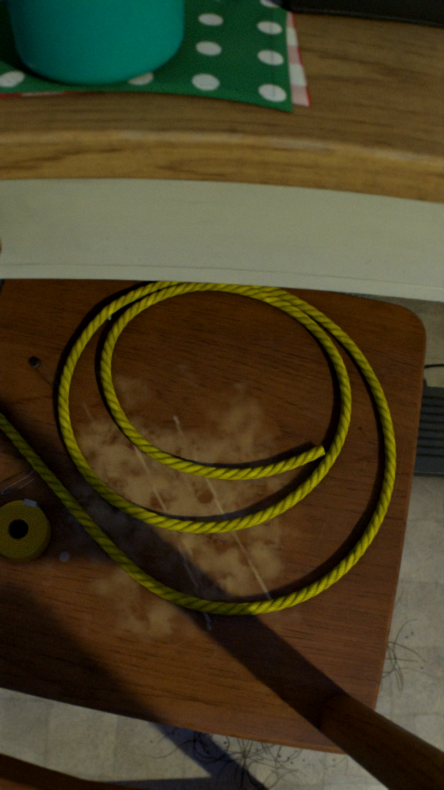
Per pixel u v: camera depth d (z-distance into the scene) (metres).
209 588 0.451
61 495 0.465
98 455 0.486
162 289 0.528
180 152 0.220
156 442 0.488
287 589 0.450
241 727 0.418
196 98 0.220
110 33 0.191
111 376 0.509
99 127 0.214
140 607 0.447
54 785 0.217
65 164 0.228
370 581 0.451
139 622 0.443
